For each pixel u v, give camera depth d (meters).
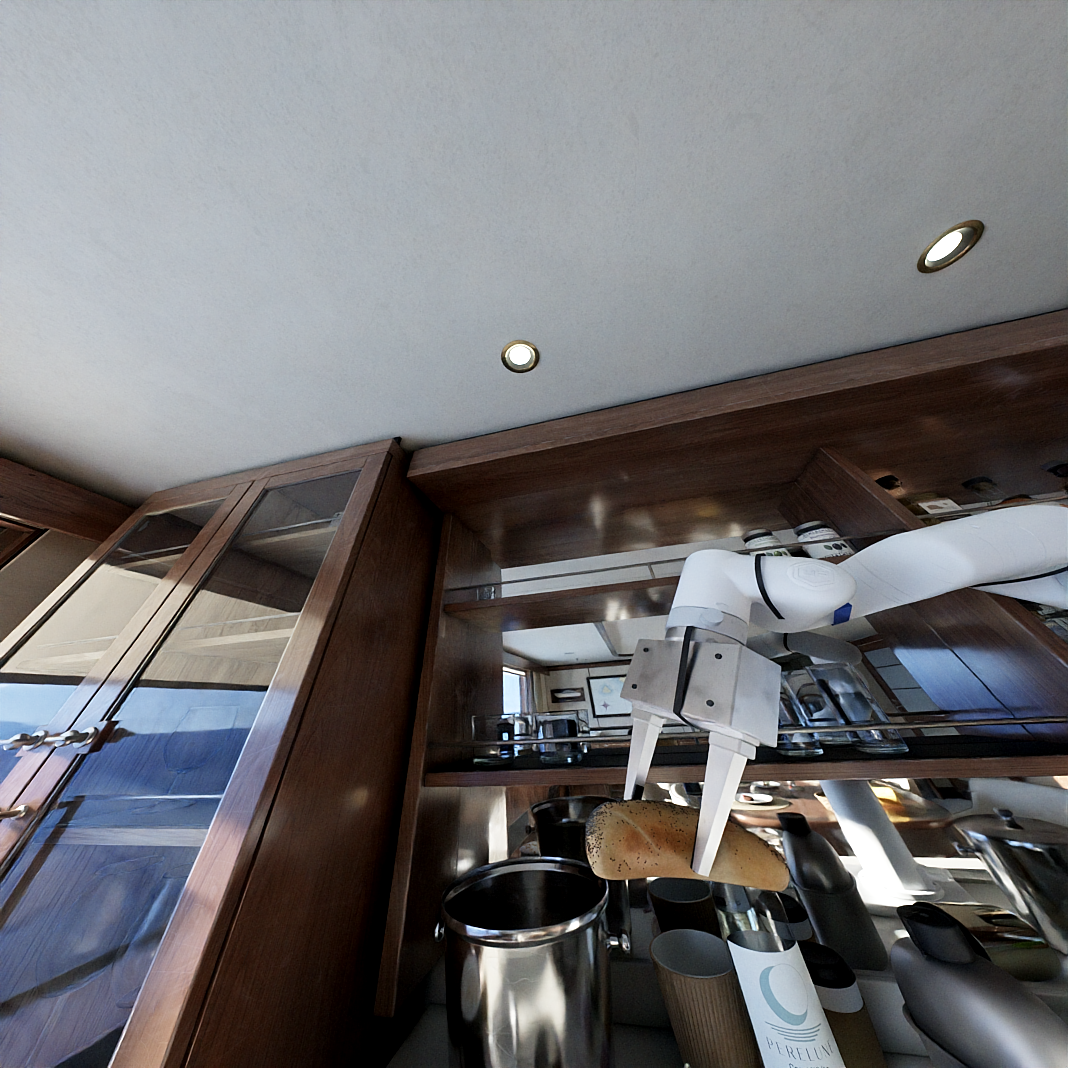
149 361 0.666
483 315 0.622
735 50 0.382
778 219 0.520
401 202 0.480
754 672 0.279
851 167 0.472
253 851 0.349
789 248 0.554
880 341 0.711
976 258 0.582
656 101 0.411
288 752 0.408
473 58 0.377
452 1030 0.319
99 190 0.453
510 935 0.327
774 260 0.568
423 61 0.377
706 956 0.431
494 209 0.492
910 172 0.480
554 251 0.541
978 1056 0.275
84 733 0.471
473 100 0.403
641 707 0.338
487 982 0.316
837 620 0.383
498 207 0.490
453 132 0.425
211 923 0.307
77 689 0.539
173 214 0.478
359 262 0.540
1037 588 0.391
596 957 0.340
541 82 0.394
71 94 0.385
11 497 0.827
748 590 0.348
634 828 0.231
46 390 0.710
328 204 0.478
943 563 0.334
